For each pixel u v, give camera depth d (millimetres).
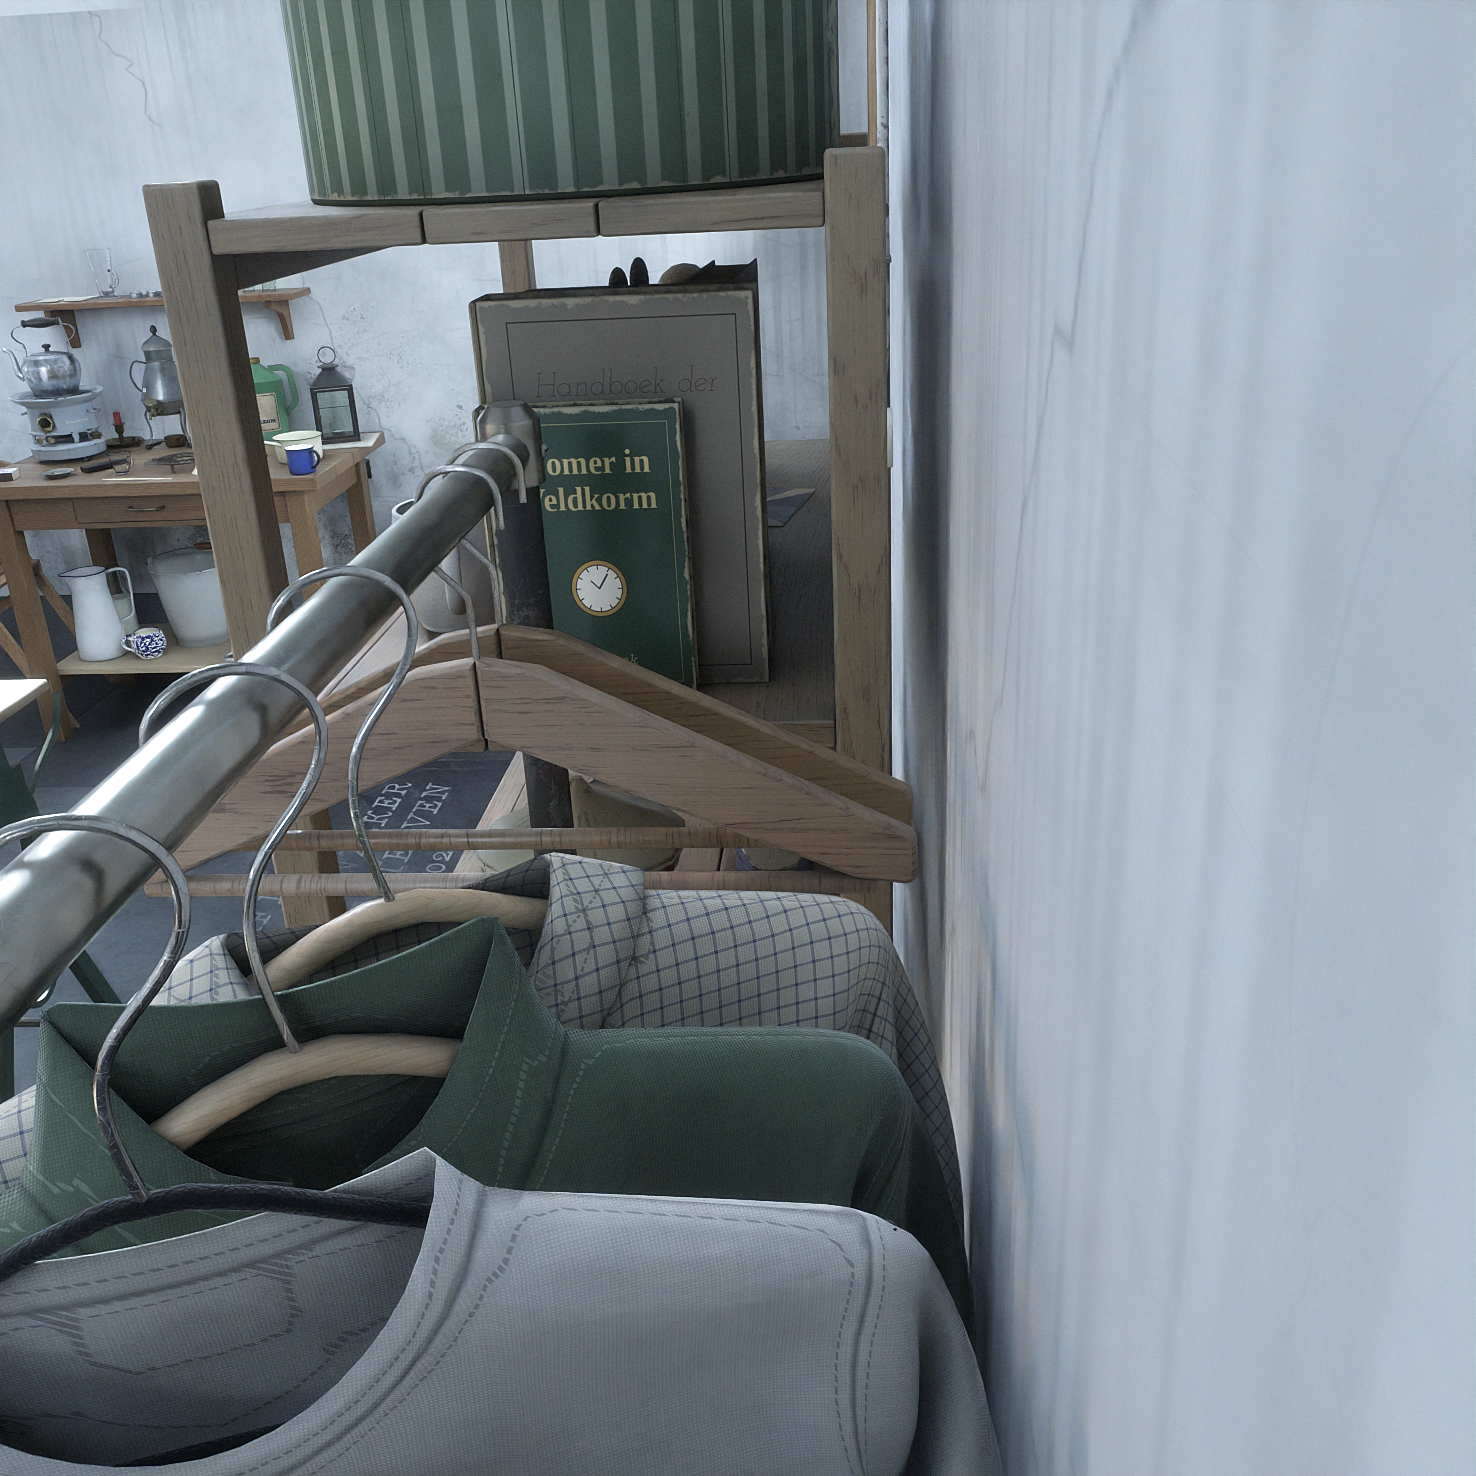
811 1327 431
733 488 885
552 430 858
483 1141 488
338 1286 407
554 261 4501
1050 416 386
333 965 569
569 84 783
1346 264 152
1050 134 378
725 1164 536
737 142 827
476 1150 489
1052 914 397
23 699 2517
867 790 750
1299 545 170
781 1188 545
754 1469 444
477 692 693
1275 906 182
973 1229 713
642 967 595
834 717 875
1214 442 210
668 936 598
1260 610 187
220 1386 414
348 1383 385
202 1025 457
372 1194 390
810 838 708
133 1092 457
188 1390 411
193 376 814
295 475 4159
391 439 4763
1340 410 155
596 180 803
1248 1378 198
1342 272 154
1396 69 137
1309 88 164
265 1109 481
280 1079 460
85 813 340
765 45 823
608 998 587
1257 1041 191
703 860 1329
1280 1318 182
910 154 1299
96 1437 409
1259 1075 190
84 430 4469
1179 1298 242
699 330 849
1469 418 122
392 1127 511
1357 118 148
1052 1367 412
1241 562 196
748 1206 417
